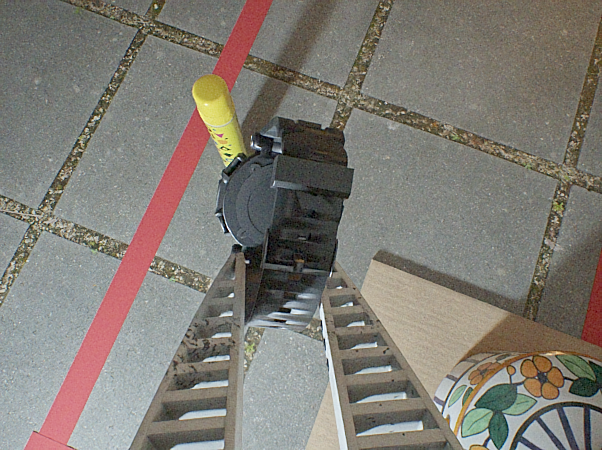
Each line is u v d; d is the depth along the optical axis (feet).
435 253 1.318
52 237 1.319
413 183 1.370
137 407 1.210
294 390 1.224
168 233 1.325
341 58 1.470
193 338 0.401
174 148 1.389
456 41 1.489
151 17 1.500
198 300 1.279
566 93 1.447
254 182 0.523
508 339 1.248
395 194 1.361
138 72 1.451
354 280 1.297
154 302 1.277
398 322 1.256
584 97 1.444
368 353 0.376
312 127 0.444
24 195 1.348
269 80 1.448
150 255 1.308
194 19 1.500
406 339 1.245
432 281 1.299
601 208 1.356
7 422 1.198
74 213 1.337
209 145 1.393
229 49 1.473
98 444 1.188
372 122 1.417
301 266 0.394
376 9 1.516
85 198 1.348
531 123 1.421
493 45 1.487
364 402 0.337
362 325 0.403
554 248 1.326
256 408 1.212
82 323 1.261
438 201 1.357
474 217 1.346
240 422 0.354
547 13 1.518
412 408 0.332
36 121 1.406
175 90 1.437
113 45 1.473
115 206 1.343
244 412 1.210
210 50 1.472
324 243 0.397
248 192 0.527
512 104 1.436
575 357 0.961
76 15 1.499
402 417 0.340
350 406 0.335
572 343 1.247
